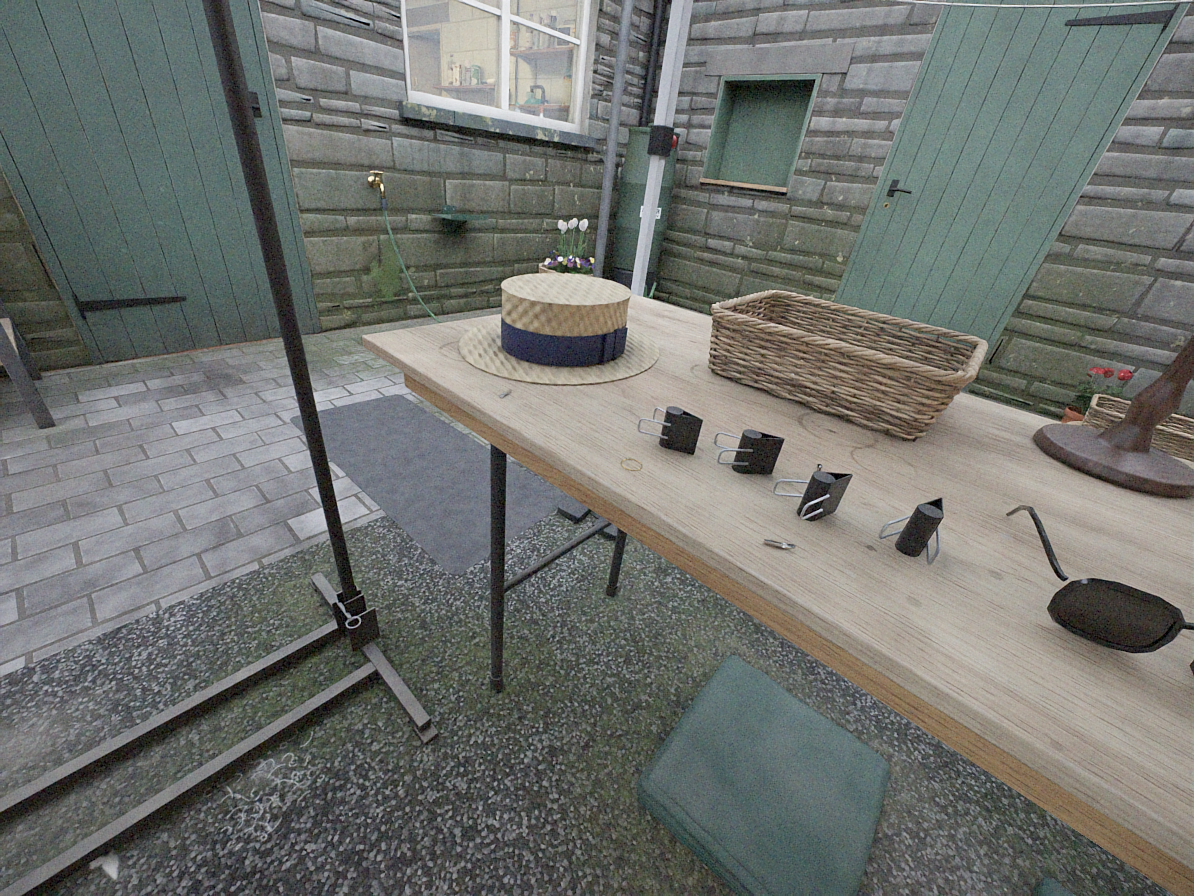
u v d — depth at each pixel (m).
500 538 0.777
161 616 1.057
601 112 3.432
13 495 1.334
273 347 2.434
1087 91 2.271
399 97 2.469
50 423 1.625
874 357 0.497
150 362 2.141
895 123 2.782
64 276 1.882
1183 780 0.230
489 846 0.766
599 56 3.235
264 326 2.462
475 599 1.188
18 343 1.818
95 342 2.059
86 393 1.849
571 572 1.301
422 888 0.714
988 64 2.459
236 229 2.212
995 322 2.762
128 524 1.287
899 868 0.798
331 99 2.269
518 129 2.971
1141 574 0.366
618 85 2.026
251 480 1.499
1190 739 0.249
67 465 1.468
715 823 0.778
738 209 3.548
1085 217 2.401
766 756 0.877
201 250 2.153
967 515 0.411
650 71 3.498
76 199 1.823
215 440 1.669
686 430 0.442
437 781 0.837
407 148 2.595
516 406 0.502
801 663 1.126
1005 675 0.272
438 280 3.065
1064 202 2.433
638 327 0.808
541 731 0.929
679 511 0.373
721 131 3.540
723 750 0.882
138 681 0.931
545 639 1.109
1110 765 0.232
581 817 0.813
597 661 1.074
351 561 1.253
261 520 1.351
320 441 0.773
